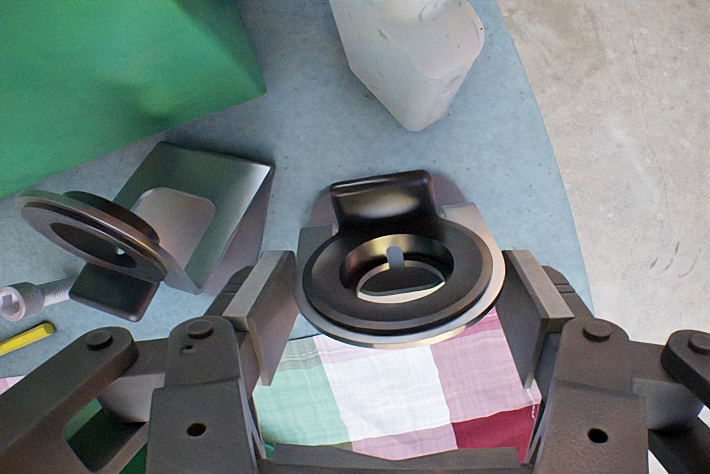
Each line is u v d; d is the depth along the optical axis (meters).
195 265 0.149
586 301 0.182
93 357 0.067
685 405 0.061
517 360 0.092
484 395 0.186
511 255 0.105
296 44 0.184
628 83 0.960
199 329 0.074
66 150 0.165
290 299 0.112
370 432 0.191
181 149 0.179
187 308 0.195
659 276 0.983
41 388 0.058
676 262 0.977
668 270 0.980
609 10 0.950
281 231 0.189
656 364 0.066
